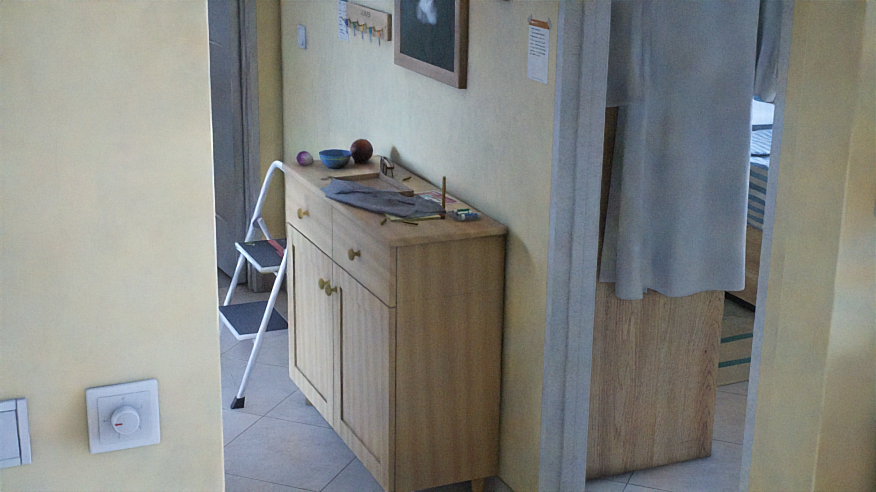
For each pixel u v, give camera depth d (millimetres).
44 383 1477
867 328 1983
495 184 3434
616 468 3799
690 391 3834
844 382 1995
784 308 2049
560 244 3172
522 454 3451
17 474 1493
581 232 3173
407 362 3377
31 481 1502
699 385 3842
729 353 4758
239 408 4221
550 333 3233
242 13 5064
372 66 4191
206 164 1484
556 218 3146
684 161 3386
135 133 1441
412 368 3388
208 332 1542
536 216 3235
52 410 1489
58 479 1515
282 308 5171
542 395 3308
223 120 5390
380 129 4183
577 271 3200
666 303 3707
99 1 1386
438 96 3723
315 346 3971
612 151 3491
